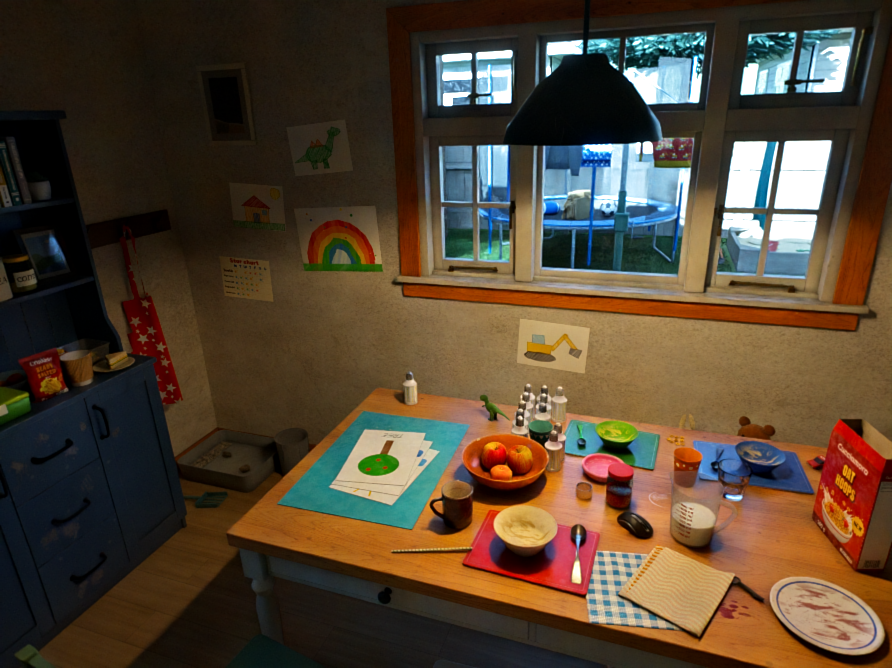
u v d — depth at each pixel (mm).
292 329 2965
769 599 1259
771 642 1159
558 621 1242
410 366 2802
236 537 1506
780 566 1348
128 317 2720
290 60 2473
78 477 2134
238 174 2754
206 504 2813
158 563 2486
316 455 1851
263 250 2857
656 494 1613
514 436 1785
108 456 2247
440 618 1415
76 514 2089
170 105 2749
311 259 2780
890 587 1281
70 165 2409
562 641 1307
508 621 1341
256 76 2550
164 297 2939
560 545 1425
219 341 3160
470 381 2719
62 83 2345
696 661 1159
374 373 2888
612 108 1166
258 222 2809
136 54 2654
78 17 2382
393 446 1876
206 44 2578
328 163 2578
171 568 2456
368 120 2448
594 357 2475
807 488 1608
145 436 2416
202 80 2629
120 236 2639
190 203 2907
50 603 2076
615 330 2404
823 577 1313
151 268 2846
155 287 2880
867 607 1211
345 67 2403
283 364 3065
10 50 2151
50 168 2205
